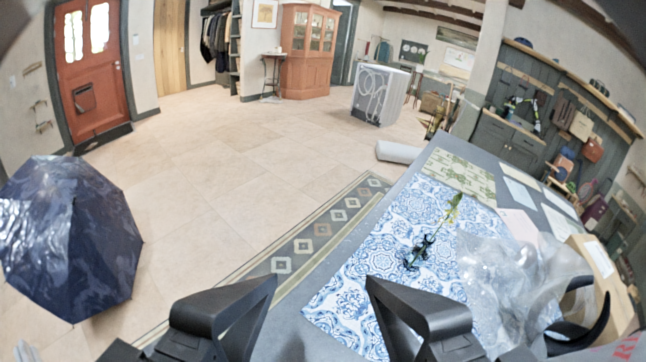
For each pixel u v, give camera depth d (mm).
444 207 441
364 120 3234
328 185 1773
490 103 2197
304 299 253
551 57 1322
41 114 1028
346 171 1980
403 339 83
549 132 1737
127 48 1844
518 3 1199
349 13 4376
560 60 1242
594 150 1210
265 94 3680
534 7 1134
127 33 1707
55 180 491
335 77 5525
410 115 4036
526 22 1335
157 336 634
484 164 691
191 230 1202
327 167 1997
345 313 241
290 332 213
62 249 420
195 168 1739
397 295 85
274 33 3113
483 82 2061
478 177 589
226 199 1483
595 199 1295
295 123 2810
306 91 3792
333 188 1748
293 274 1081
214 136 2284
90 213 633
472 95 2234
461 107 2402
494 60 1832
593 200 1334
